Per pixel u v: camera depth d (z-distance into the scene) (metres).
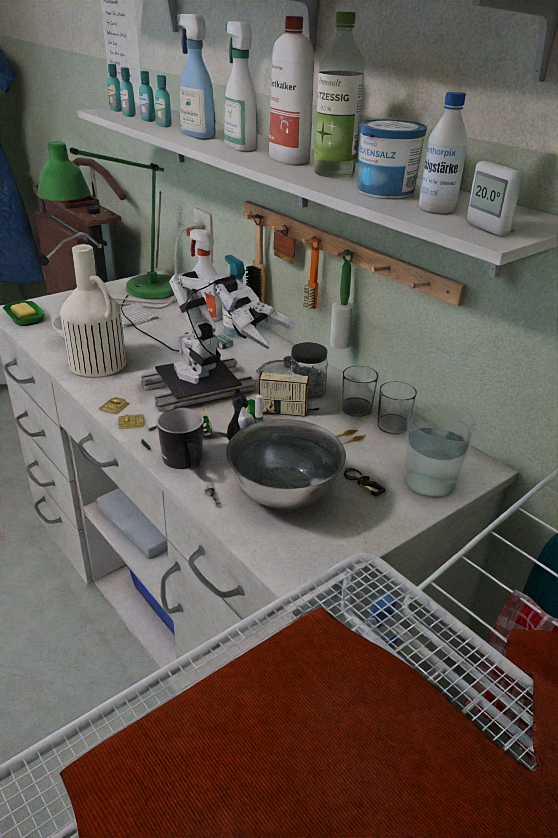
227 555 1.201
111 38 2.051
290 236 1.665
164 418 1.340
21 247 2.872
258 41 1.556
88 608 2.127
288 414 1.512
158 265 2.292
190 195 1.992
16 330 1.832
